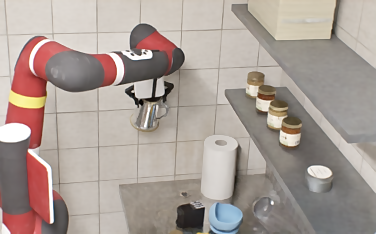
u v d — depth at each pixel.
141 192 2.515
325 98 1.591
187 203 2.338
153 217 2.374
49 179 1.551
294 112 2.250
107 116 2.425
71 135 2.426
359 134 1.435
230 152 2.422
